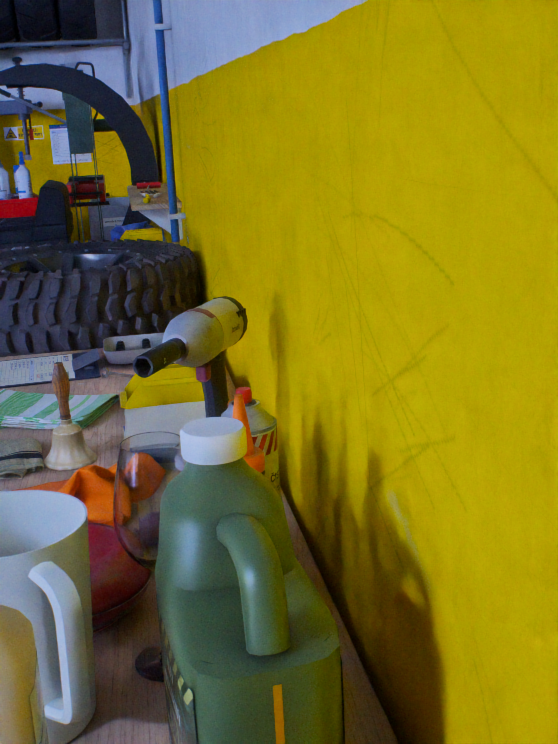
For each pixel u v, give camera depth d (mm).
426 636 718
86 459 1455
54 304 2164
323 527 1099
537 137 452
